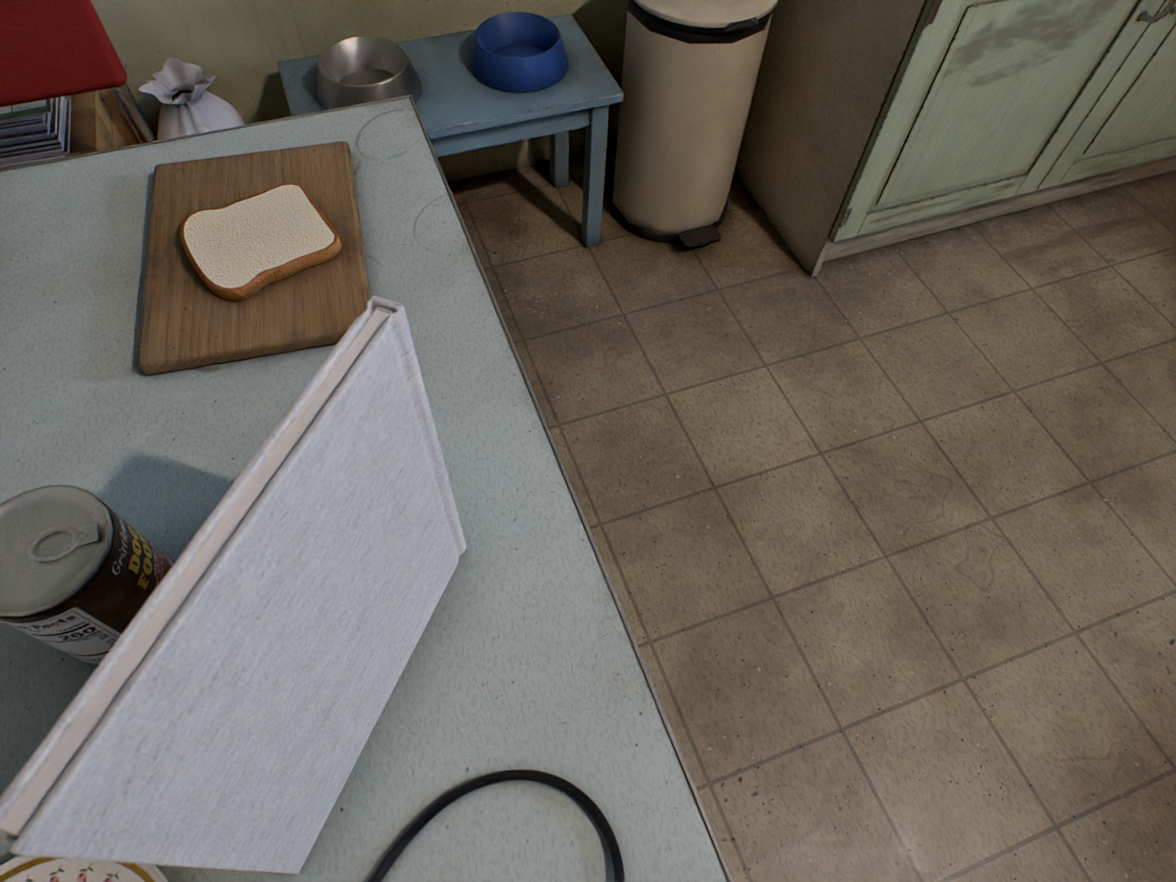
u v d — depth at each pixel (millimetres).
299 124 759
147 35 1353
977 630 1253
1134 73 1471
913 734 1159
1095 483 1417
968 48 1262
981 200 1649
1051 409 1510
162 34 1360
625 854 412
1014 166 1590
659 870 409
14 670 458
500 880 404
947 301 1667
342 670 367
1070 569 1319
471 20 1535
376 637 397
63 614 382
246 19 1388
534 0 1547
